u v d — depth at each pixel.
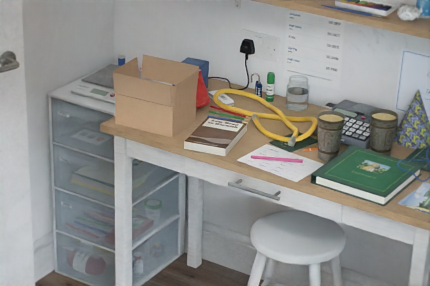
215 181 3.248
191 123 3.391
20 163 3.248
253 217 3.889
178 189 3.960
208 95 3.590
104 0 3.834
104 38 3.892
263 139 3.302
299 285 3.865
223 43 3.692
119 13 3.886
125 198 3.468
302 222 3.425
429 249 2.952
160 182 3.848
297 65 3.565
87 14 3.771
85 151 3.659
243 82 3.705
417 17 3.134
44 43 3.611
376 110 3.202
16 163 3.237
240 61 3.681
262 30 3.591
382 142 3.171
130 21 3.872
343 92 3.510
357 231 3.671
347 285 3.753
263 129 3.331
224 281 3.931
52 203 3.829
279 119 3.431
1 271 3.340
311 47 3.513
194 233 3.946
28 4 3.492
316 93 3.565
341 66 3.479
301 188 3.045
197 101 3.462
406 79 3.373
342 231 3.377
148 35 3.851
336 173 3.042
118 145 3.397
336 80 3.507
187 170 3.291
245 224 3.919
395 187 2.977
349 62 3.459
